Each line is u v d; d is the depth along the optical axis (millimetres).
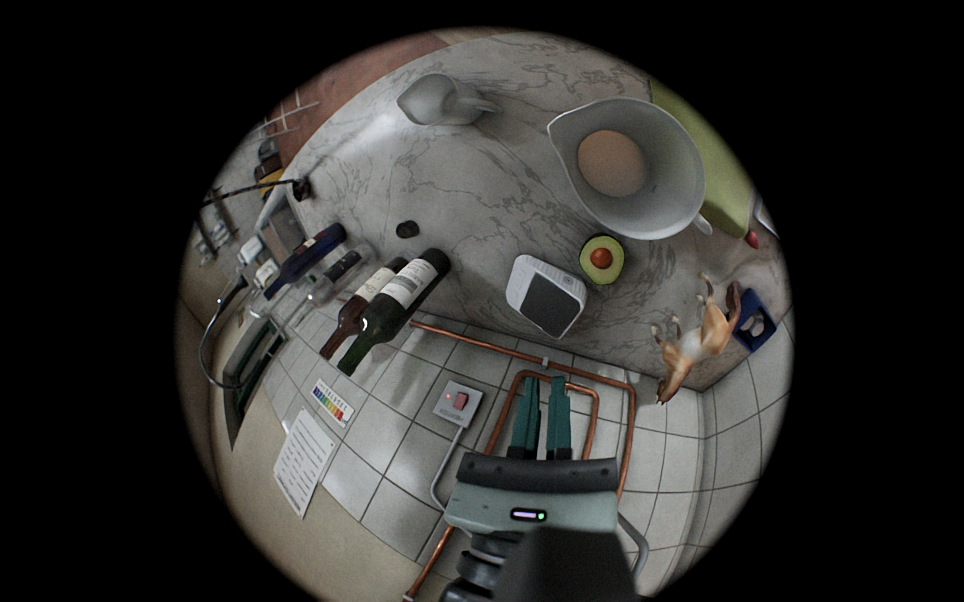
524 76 80
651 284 239
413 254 418
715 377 260
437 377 458
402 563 187
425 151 212
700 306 200
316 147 199
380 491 292
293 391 446
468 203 276
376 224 377
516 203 248
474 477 96
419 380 456
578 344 431
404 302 305
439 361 485
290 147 705
